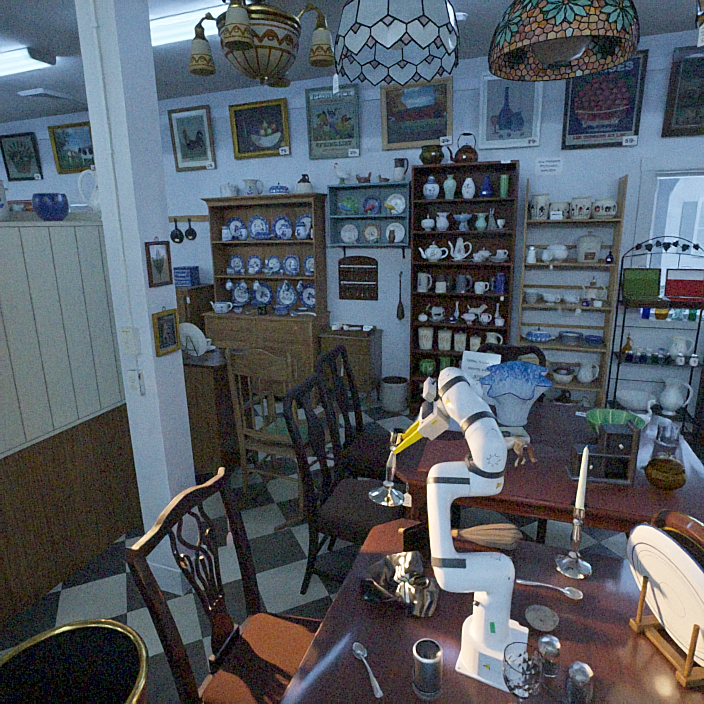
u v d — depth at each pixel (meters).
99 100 1.880
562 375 4.086
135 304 2.050
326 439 3.111
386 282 4.720
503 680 1.038
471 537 1.515
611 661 1.102
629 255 3.939
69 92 4.738
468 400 1.146
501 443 1.057
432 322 4.350
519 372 2.567
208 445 3.317
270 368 2.730
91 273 2.515
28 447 2.244
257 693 1.342
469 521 2.917
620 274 3.911
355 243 4.586
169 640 1.261
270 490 3.312
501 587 1.023
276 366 2.714
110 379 2.681
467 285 4.423
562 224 4.062
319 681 1.071
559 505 1.746
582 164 3.908
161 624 1.249
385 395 4.646
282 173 4.837
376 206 4.558
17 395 2.180
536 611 1.245
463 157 3.948
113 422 2.720
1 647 2.071
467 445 2.153
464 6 3.045
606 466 1.913
